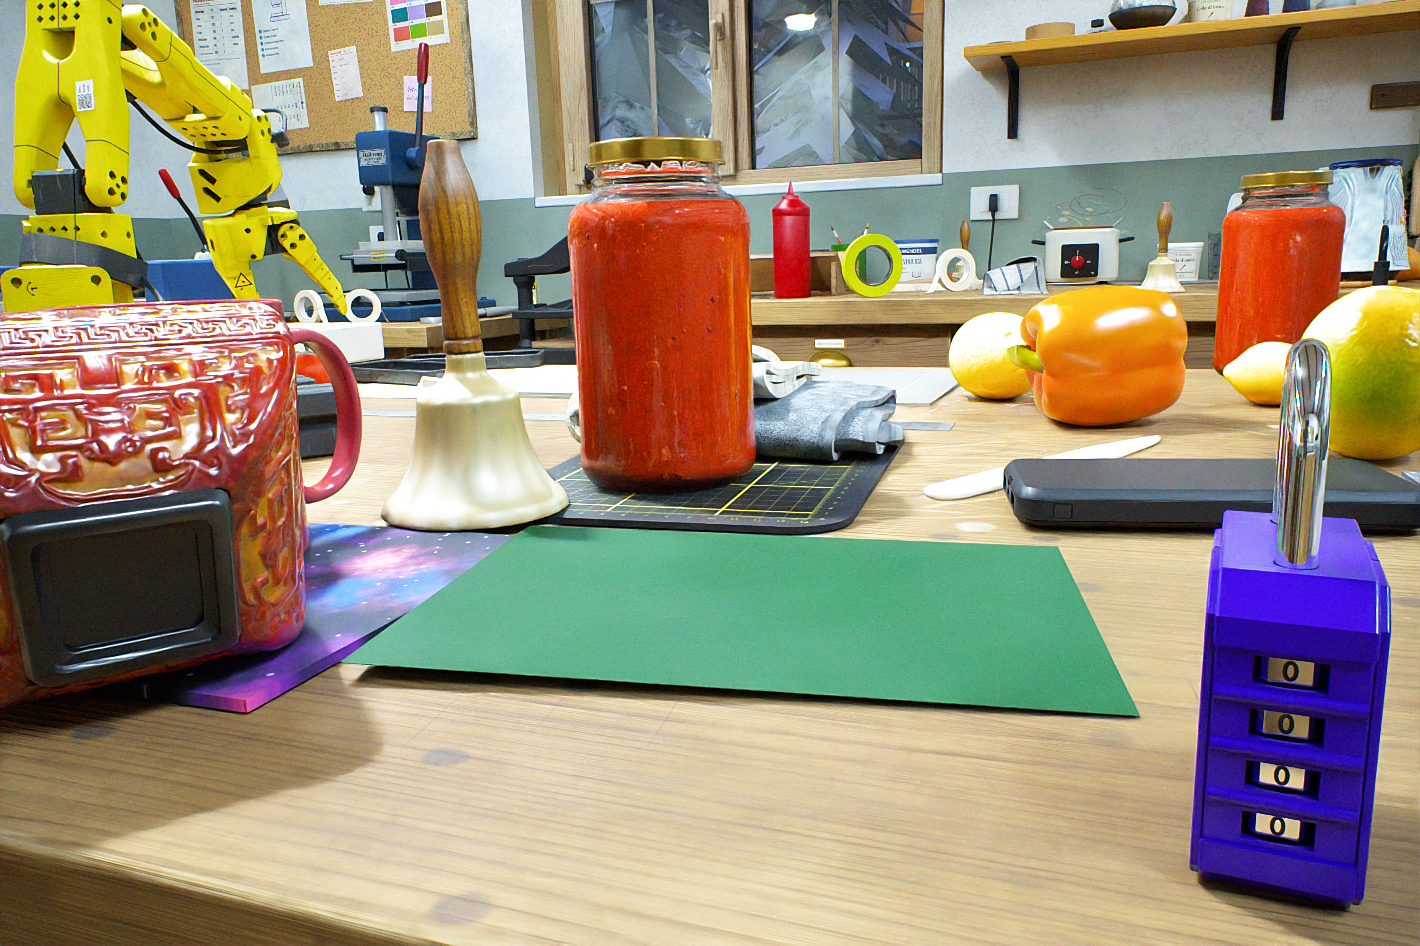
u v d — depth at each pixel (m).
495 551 0.398
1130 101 2.494
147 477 0.248
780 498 0.478
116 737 0.263
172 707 0.280
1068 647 0.297
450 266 0.443
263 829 0.217
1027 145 2.596
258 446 0.262
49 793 0.236
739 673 0.281
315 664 0.296
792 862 0.199
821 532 0.432
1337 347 0.506
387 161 2.799
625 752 0.245
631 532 0.423
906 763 0.236
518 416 0.461
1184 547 0.394
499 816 0.219
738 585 0.355
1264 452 0.563
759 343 2.205
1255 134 2.415
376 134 2.797
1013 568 0.370
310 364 0.874
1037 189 2.608
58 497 0.238
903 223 2.743
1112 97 2.506
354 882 0.197
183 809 0.226
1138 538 0.408
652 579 0.362
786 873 0.195
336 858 0.206
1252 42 2.342
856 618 0.322
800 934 0.178
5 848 0.220
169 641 0.265
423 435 0.450
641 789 0.228
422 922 0.185
